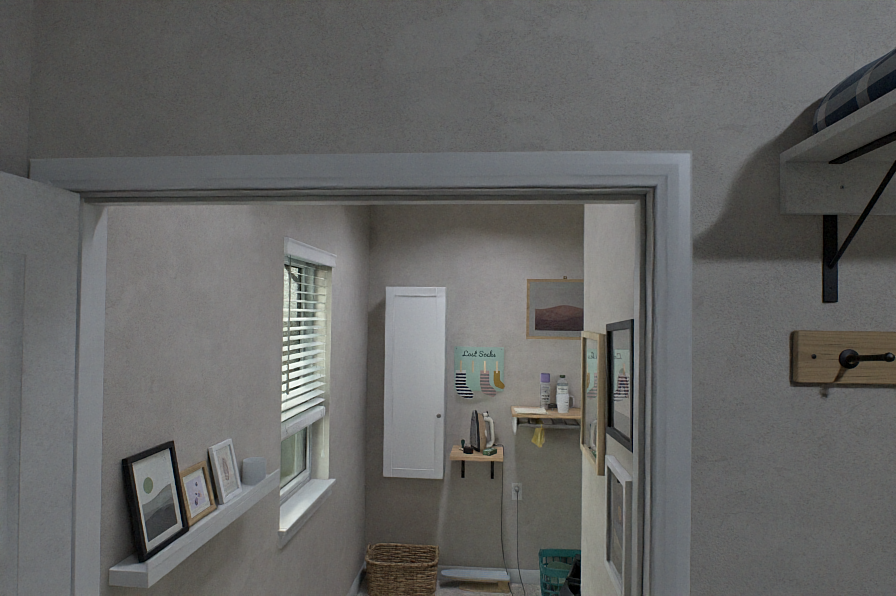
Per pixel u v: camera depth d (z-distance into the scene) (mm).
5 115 1011
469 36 993
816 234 935
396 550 3869
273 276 2268
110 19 1053
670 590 927
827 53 940
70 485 1020
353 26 1012
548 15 982
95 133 1050
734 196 948
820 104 882
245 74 1027
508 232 3901
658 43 965
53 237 975
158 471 1462
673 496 930
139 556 1335
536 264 3880
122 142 1044
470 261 3919
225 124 1028
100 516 1273
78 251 1086
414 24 1002
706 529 939
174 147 1035
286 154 1005
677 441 931
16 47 1031
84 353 1095
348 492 3482
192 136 1033
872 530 916
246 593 2042
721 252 947
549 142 977
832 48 940
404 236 3963
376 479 3939
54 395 981
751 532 932
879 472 917
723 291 946
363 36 1010
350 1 1013
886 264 924
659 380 941
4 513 891
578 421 3783
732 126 951
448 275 3930
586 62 974
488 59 989
